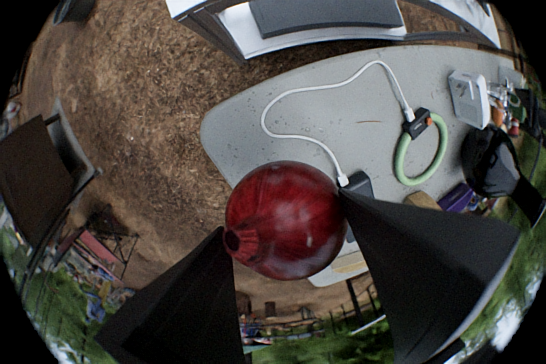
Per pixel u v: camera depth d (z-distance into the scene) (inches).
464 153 7.27
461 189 9.94
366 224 2.15
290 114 6.66
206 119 6.48
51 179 16.29
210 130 6.74
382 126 7.11
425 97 6.01
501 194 3.90
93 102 23.04
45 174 13.74
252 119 6.66
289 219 2.81
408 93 6.00
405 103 5.90
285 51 26.05
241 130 6.90
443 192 10.89
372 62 5.16
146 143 33.77
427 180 9.64
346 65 5.44
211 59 25.54
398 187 9.66
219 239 3.14
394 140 7.59
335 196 3.19
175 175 40.10
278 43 20.80
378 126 7.11
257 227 2.60
